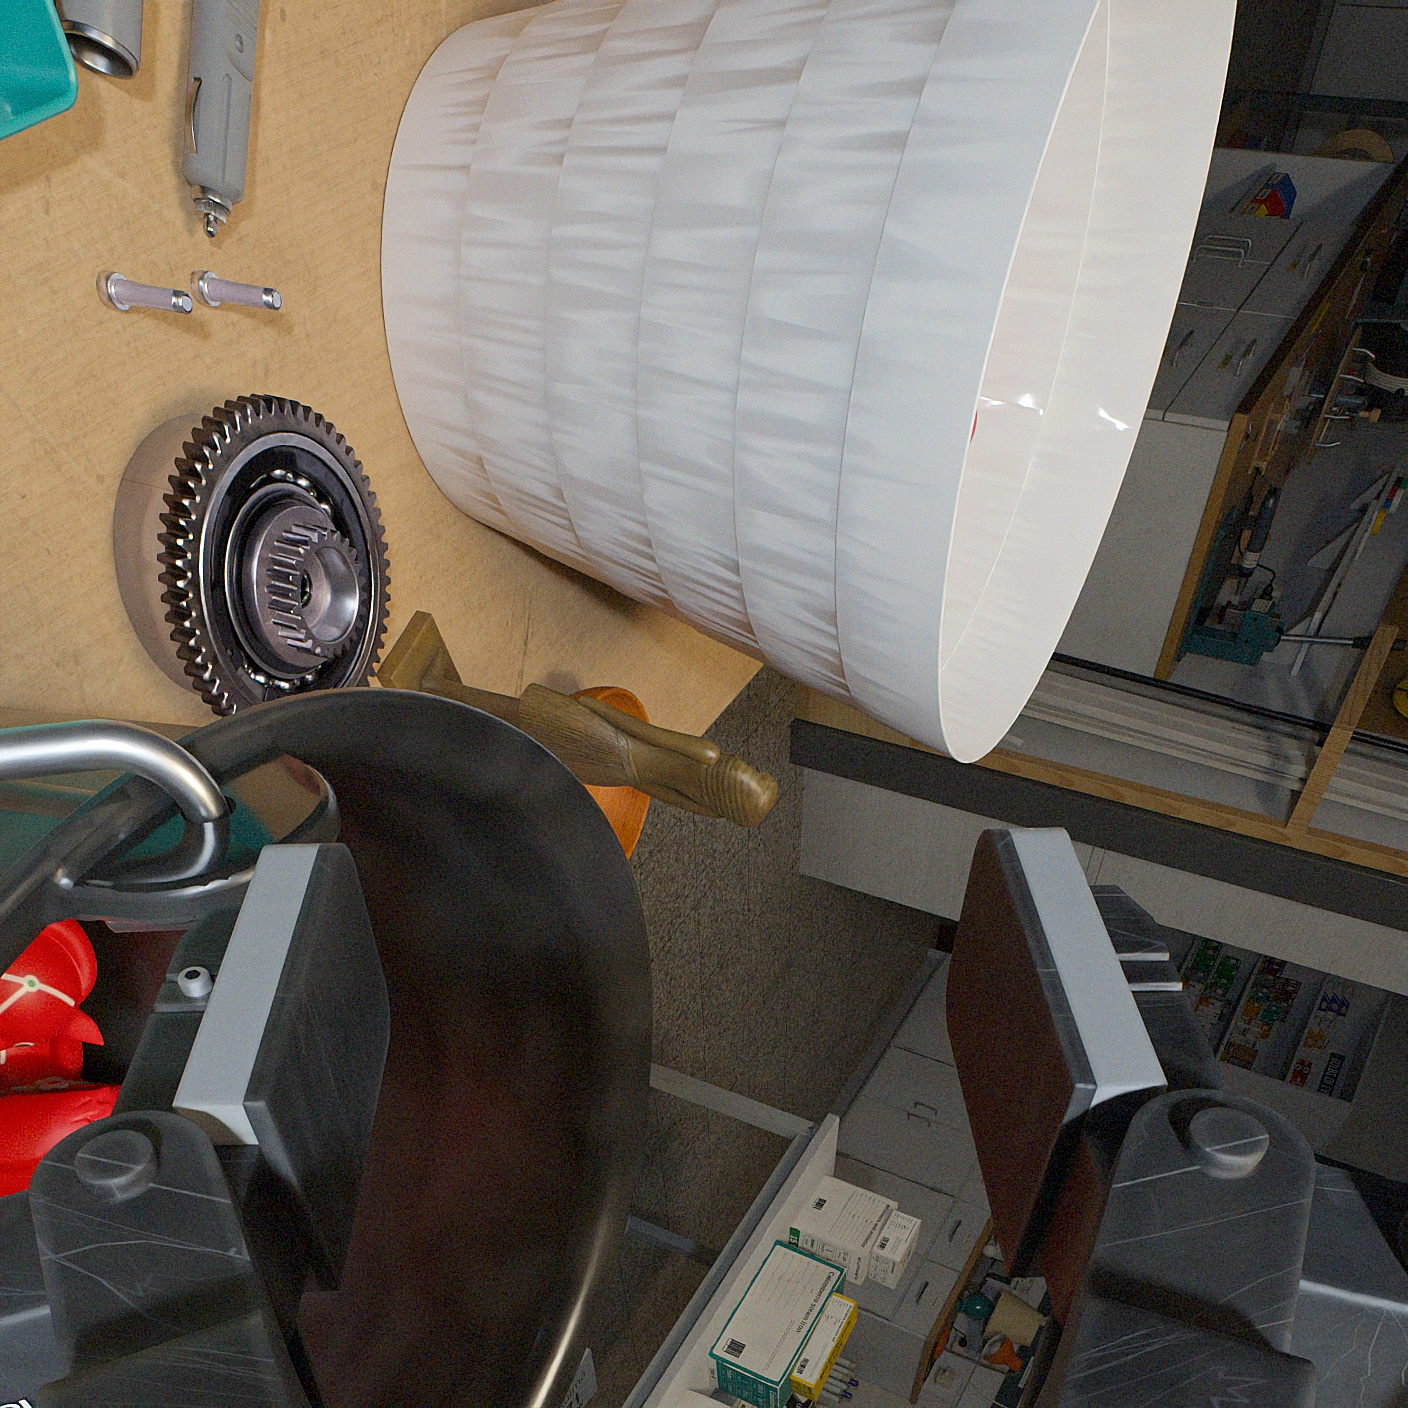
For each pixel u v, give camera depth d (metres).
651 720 0.816
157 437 0.420
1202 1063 0.089
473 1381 0.443
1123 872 3.125
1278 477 3.442
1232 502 2.861
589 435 0.463
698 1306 2.106
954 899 3.465
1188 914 3.127
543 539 0.539
